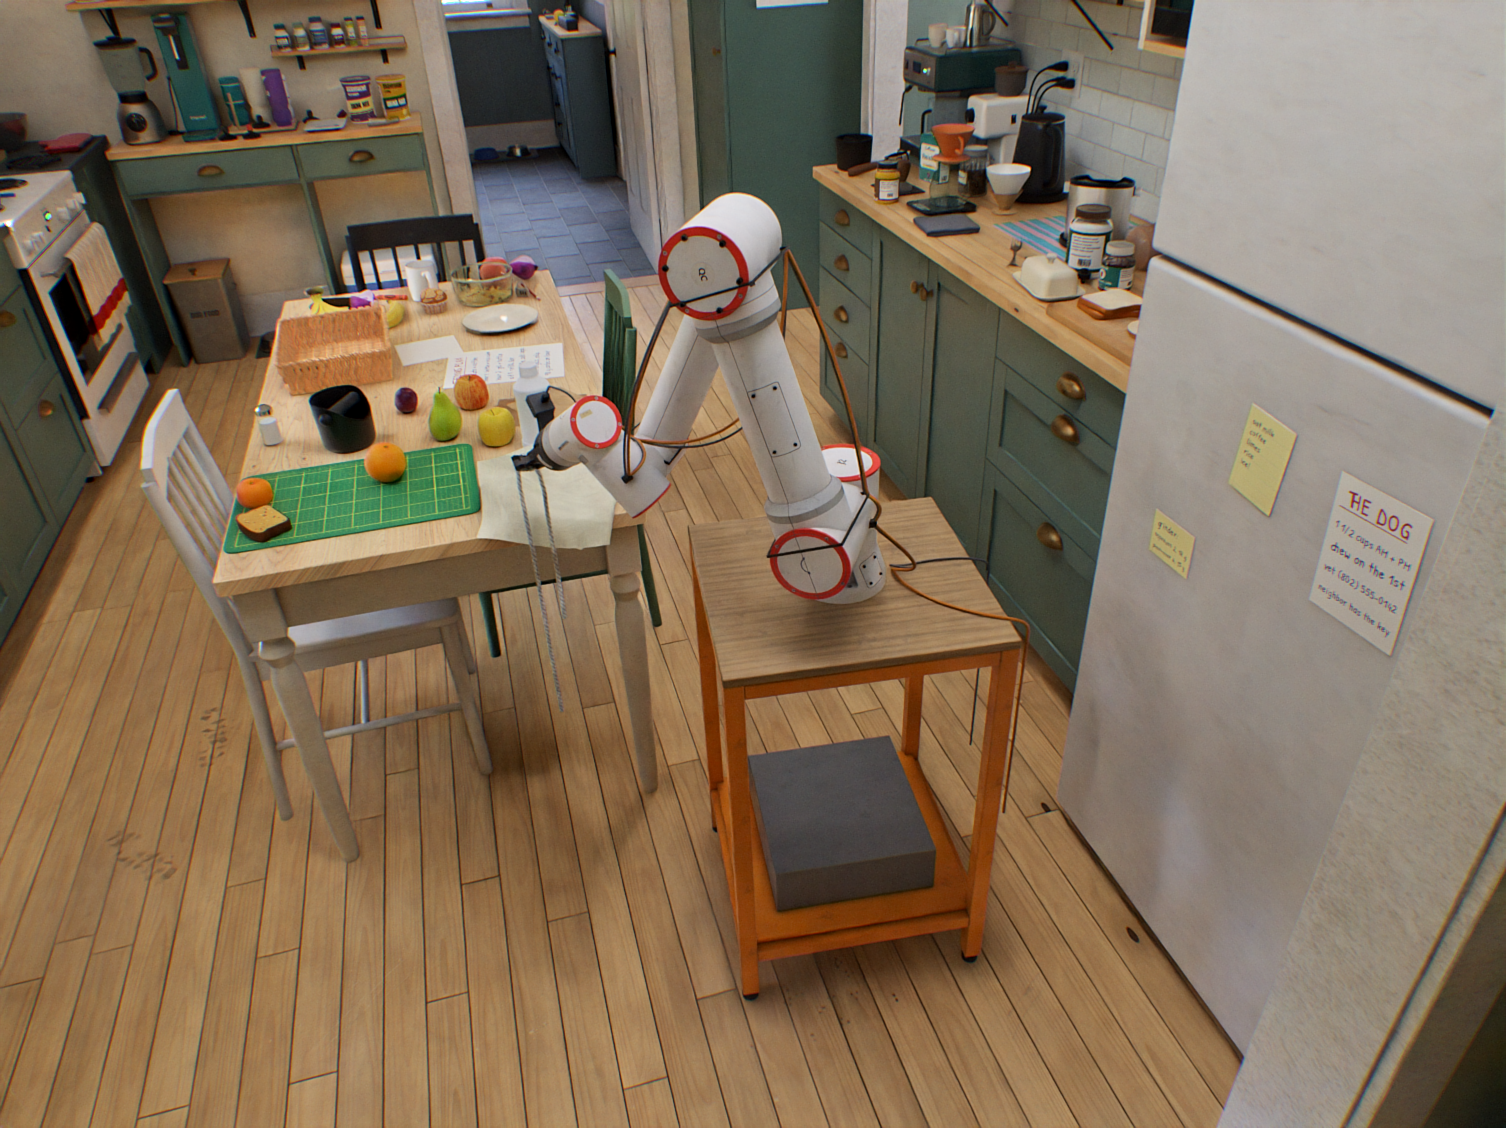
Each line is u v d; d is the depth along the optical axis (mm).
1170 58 2592
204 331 4556
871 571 1649
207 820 2348
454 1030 1896
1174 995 1904
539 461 1679
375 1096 1798
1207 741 1693
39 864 2259
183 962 2037
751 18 4223
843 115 4527
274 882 2194
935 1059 1818
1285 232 1338
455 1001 1946
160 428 2037
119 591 3136
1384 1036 1050
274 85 4233
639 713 2228
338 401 2211
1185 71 1461
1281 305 1368
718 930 2057
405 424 2281
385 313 2633
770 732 2523
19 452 3071
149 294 4609
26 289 3344
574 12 7728
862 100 4465
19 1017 1950
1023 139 2928
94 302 3605
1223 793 1677
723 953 2011
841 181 3271
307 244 4777
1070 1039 1840
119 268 3936
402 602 1947
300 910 2131
